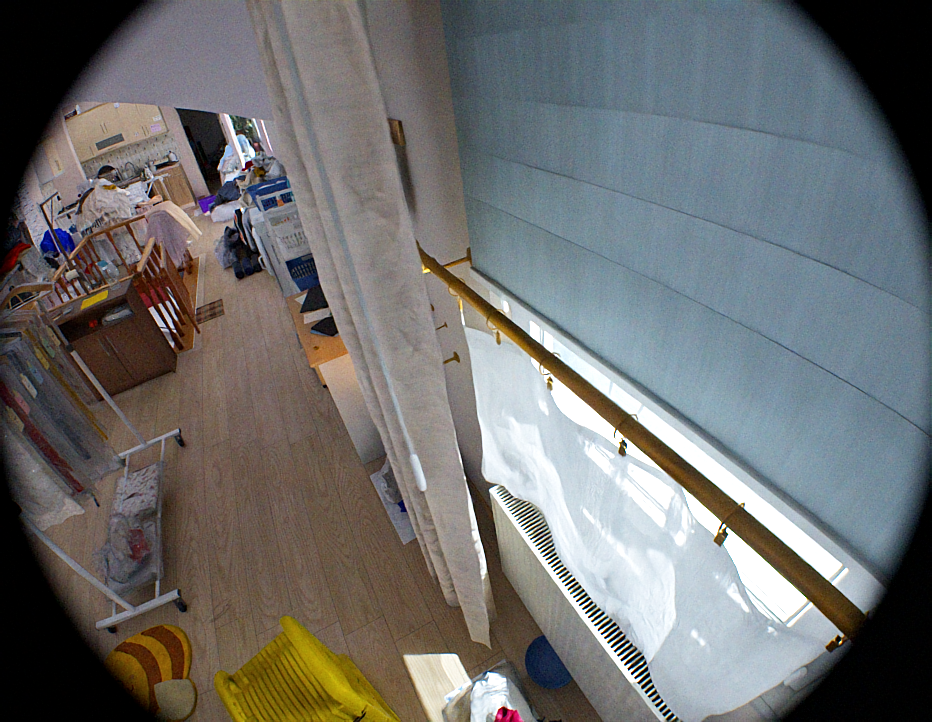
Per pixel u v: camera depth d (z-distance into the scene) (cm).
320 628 173.8
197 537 216.0
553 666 152.3
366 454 241.7
